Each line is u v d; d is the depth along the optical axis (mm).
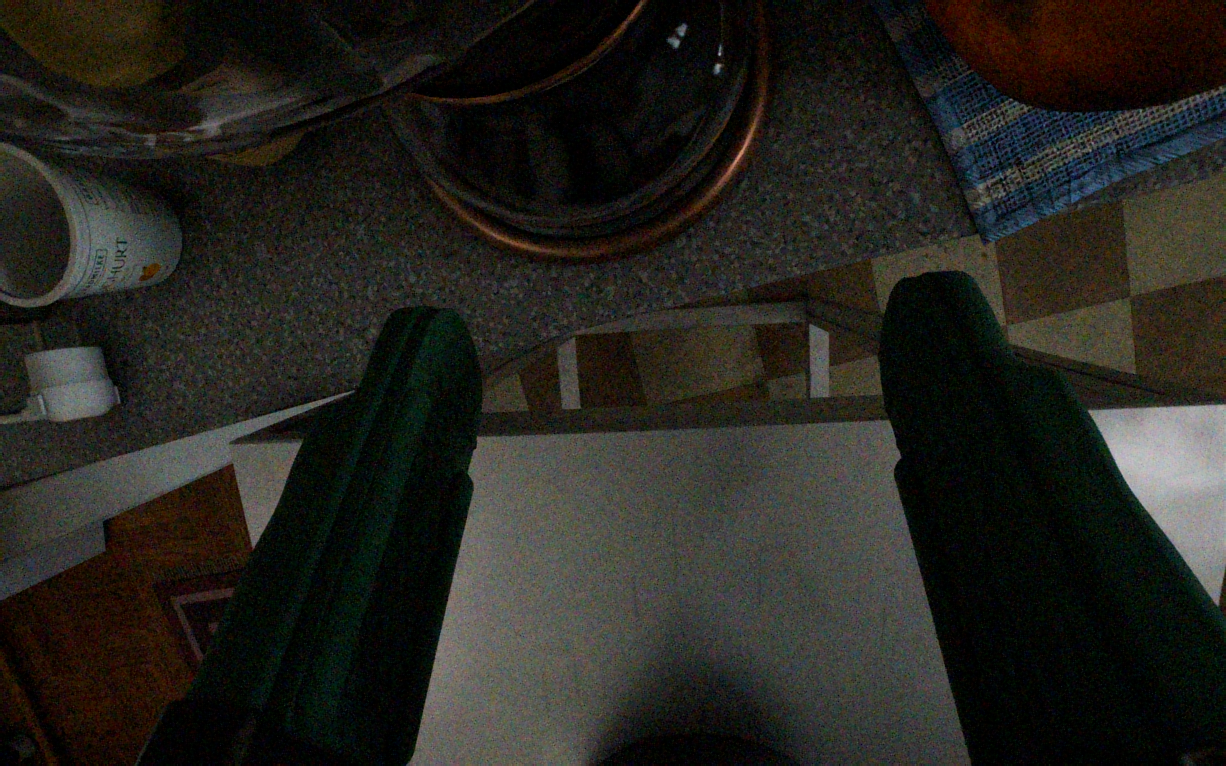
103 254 259
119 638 1606
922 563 82
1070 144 239
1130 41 160
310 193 294
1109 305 1057
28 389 348
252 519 307
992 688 66
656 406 313
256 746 55
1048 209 246
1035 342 1092
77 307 329
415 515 88
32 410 302
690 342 1189
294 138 268
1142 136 235
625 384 1225
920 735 281
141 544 1513
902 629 269
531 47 121
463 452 107
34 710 1722
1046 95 191
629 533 277
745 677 286
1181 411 231
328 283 303
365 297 302
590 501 276
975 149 246
